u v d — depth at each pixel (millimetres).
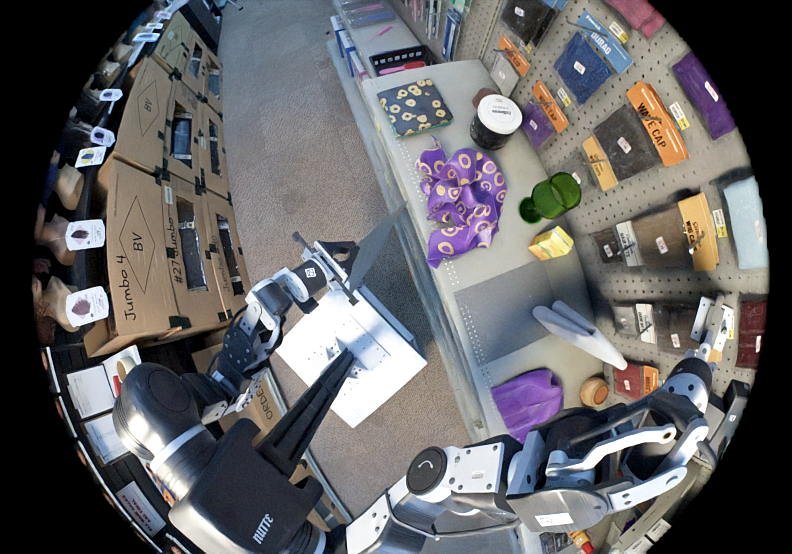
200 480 142
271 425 1106
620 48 189
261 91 1403
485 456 174
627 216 381
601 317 550
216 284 1037
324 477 1308
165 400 176
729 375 142
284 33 1430
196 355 1100
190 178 982
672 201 259
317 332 876
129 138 530
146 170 671
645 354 401
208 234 1062
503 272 578
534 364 570
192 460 159
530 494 114
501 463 160
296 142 1385
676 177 232
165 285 703
